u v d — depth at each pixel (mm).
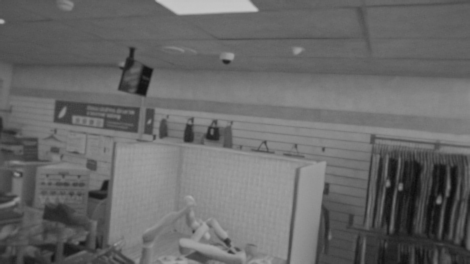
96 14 2463
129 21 2564
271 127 4054
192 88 4517
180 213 2707
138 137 4790
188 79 4544
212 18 2293
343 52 2827
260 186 3413
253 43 2829
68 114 5370
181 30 2666
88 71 5251
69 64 5293
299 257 2467
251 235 3441
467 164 2918
